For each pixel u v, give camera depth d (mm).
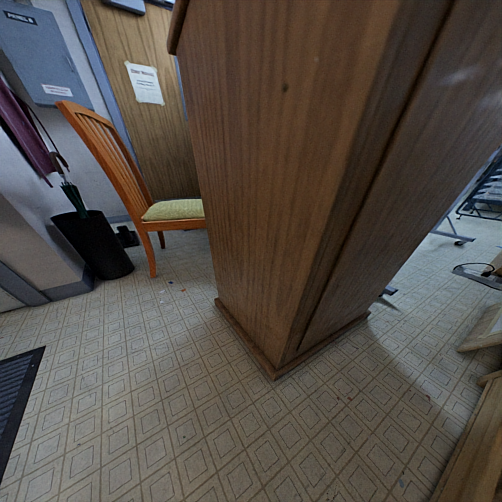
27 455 432
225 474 405
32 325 773
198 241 1567
